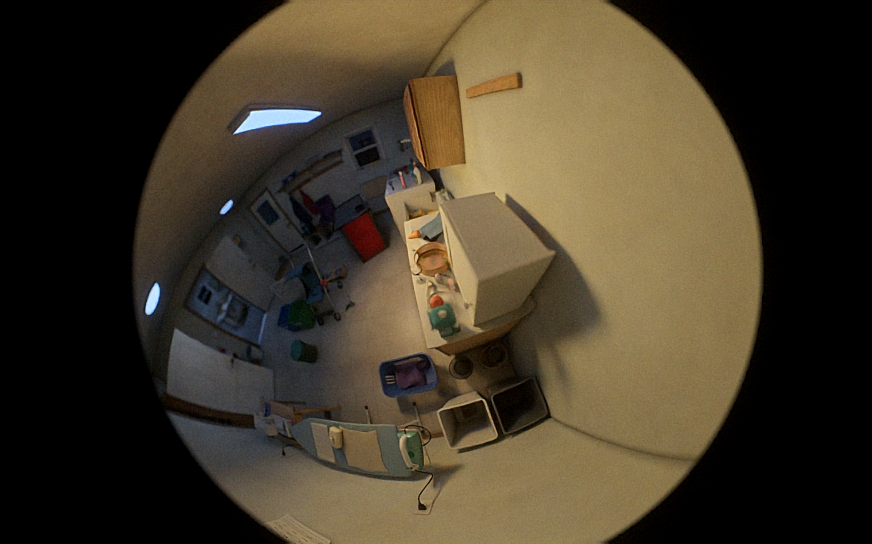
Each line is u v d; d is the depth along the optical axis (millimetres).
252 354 1228
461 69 392
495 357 1346
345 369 1486
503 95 339
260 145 487
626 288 232
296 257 3155
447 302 935
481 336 961
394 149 2388
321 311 2034
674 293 89
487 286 472
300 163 1753
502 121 448
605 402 254
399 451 446
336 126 1577
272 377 1222
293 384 1264
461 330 824
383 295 2089
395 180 2177
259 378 941
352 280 2330
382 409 1199
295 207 2295
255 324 1954
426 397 1282
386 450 444
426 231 1279
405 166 2394
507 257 457
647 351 147
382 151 2330
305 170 1760
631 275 213
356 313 1960
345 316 1946
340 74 328
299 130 927
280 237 2661
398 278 2230
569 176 318
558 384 594
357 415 1130
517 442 542
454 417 1091
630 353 204
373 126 1864
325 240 3044
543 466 241
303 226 2585
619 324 258
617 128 105
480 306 598
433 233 1254
